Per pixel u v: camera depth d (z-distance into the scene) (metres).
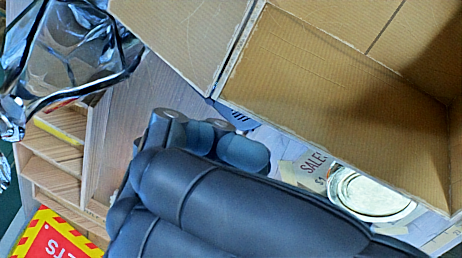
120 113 0.541
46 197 0.782
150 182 0.138
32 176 0.660
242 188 0.130
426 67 0.354
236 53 0.252
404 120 0.335
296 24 0.359
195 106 0.489
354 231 0.120
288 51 0.333
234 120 0.444
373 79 0.352
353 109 0.320
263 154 0.191
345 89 0.330
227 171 0.137
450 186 0.310
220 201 0.129
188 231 0.136
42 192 0.781
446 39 0.327
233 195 0.129
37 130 0.616
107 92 0.494
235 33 0.238
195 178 0.134
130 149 0.589
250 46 0.322
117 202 0.157
